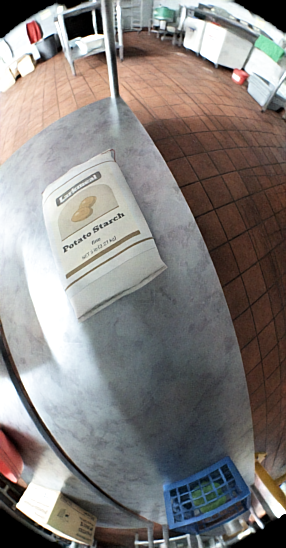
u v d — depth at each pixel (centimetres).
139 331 40.1
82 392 37.7
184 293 41.4
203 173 72.5
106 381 38.5
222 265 68.2
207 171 72.8
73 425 36.1
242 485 17.5
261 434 58.7
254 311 66.8
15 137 73.7
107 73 83.3
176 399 38.5
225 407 38.4
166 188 44.1
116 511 28.4
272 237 71.1
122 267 33.2
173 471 34.8
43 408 36.1
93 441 35.8
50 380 37.5
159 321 40.5
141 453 35.9
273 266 69.4
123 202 34.8
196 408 38.3
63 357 38.6
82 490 30.6
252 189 73.4
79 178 34.6
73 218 33.5
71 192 34.4
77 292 33.0
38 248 41.2
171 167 72.0
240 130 79.0
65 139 45.3
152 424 37.4
